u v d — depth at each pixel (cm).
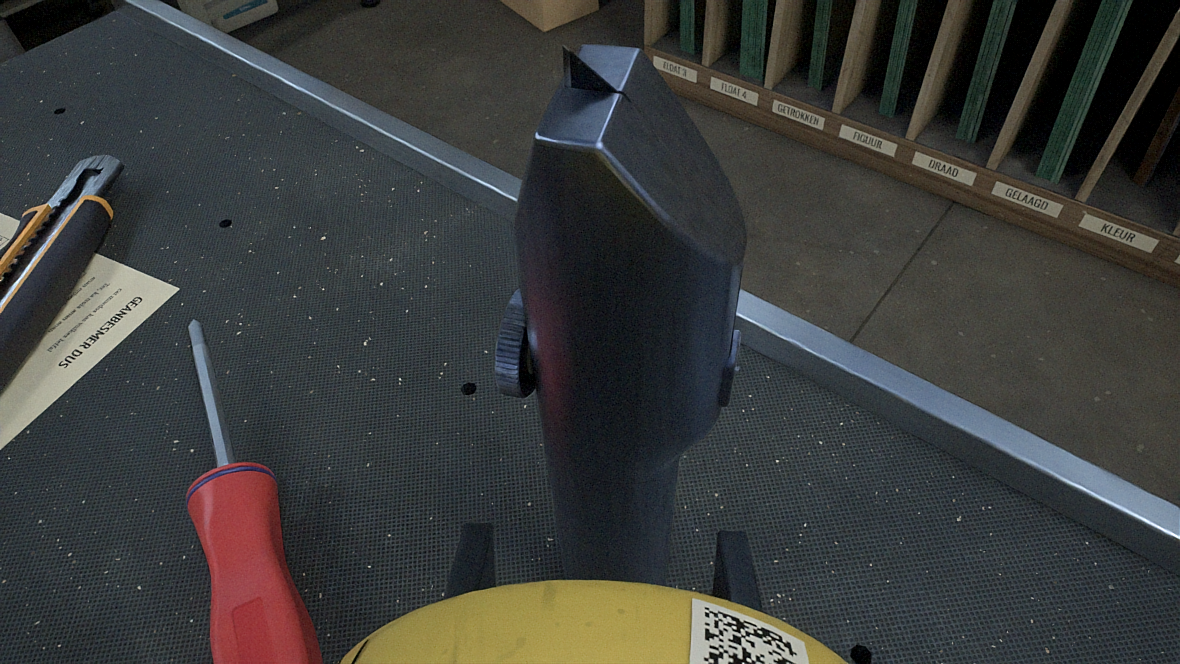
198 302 31.8
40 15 229.6
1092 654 21.3
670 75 184.9
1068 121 137.0
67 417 28.4
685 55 179.9
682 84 184.3
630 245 11.3
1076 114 135.5
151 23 46.0
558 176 10.7
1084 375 129.1
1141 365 129.8
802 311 141.3
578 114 10.6
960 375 130.4
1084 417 124.0
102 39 46.3
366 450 26.8
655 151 11.1
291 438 27.3
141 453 27.2
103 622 23.4
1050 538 23.5
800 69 173.8
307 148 38.2
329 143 38.4
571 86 11.0
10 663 22.7
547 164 10.6
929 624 22.1
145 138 39.5
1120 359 130.8
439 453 26.6
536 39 207.2
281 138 38.9
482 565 11.5
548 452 17.1
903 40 149.0
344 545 24.6
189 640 22.9
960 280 144.1
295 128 39.4
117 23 47.5
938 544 23.6
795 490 25.0
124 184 37.1
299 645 20.5
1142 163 141.1
